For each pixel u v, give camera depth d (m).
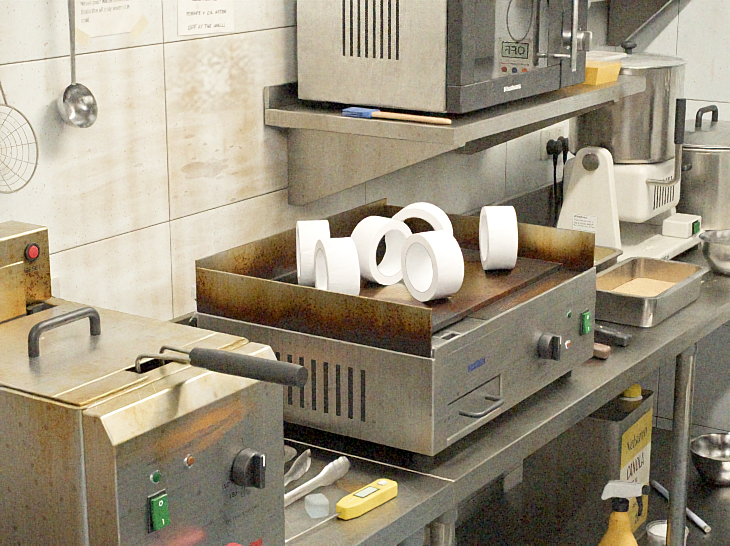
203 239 2.574
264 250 2.412
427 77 2.515
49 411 1.541
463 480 2.118
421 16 2.496
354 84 2.603
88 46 2.271
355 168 2.657
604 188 3.147
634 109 3.144
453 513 2.157
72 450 1.534
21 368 1.634
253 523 1.724
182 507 1.607
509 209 2.460
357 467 2.142
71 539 1.566
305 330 2.178
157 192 2.455
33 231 1.864
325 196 2.708
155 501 1.556
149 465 1.550
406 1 2.506
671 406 4.100
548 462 3.289
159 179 2.455
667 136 3.184
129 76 2.358
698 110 3.574
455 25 2.463
